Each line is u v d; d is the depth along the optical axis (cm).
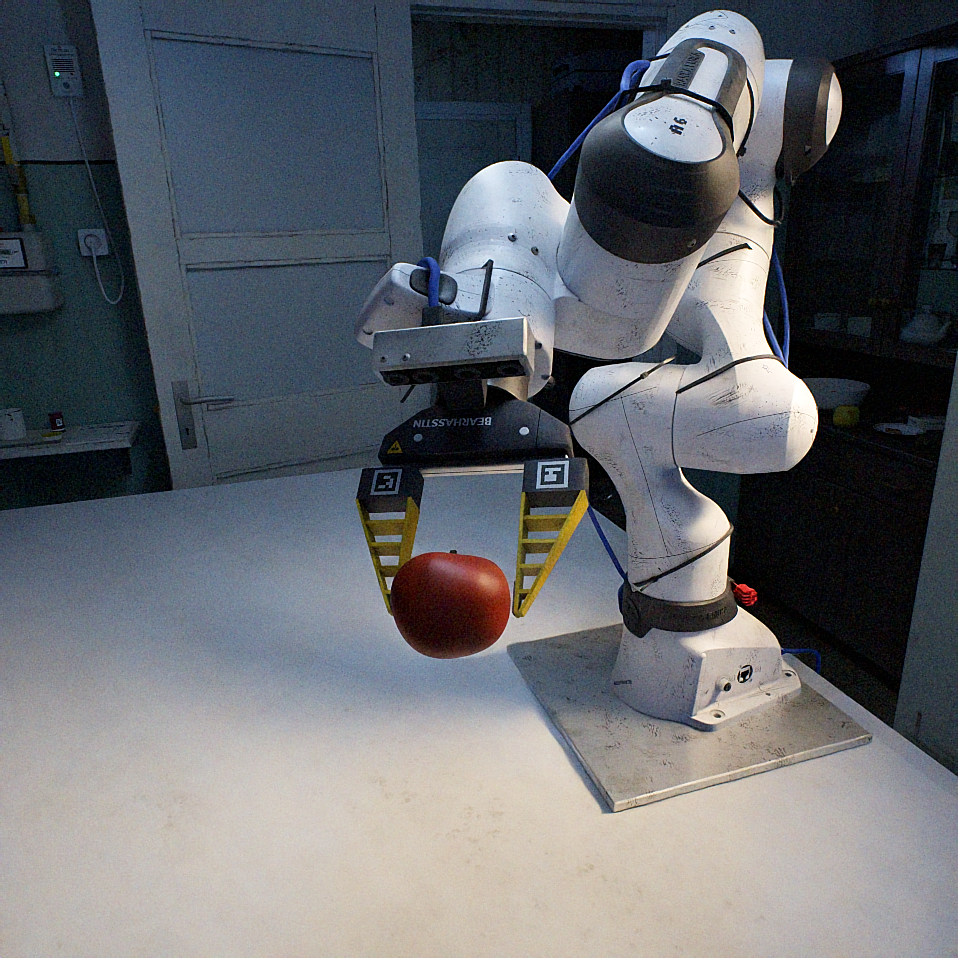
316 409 215.1
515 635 104.2
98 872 66.9
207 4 175.6
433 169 415.2
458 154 417.4
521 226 50.6
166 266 185.1
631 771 75.6
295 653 101.4
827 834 68.5
